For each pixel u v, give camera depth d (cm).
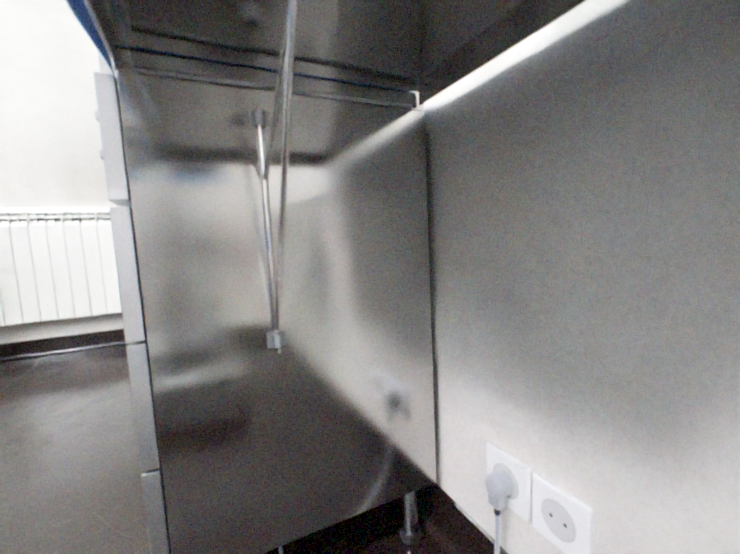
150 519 49.7
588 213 41.4
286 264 55.5
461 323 63.5
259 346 54.6
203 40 43.9
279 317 53.1
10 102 209.0
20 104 211.0
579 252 42.8
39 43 212.7
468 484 65.7
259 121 50.9
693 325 33.4
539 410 50.0
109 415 136.7
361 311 61.7
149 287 47.8
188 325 50.1
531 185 48.0
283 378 56.6
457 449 67.7
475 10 40.6
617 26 37.0
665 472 36.6
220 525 53.9
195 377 51.0
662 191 34.7
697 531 34.6
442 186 64.9
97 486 95.6
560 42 42.6
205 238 50.3
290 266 55.8
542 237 47.1
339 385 60.9
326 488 61.1
